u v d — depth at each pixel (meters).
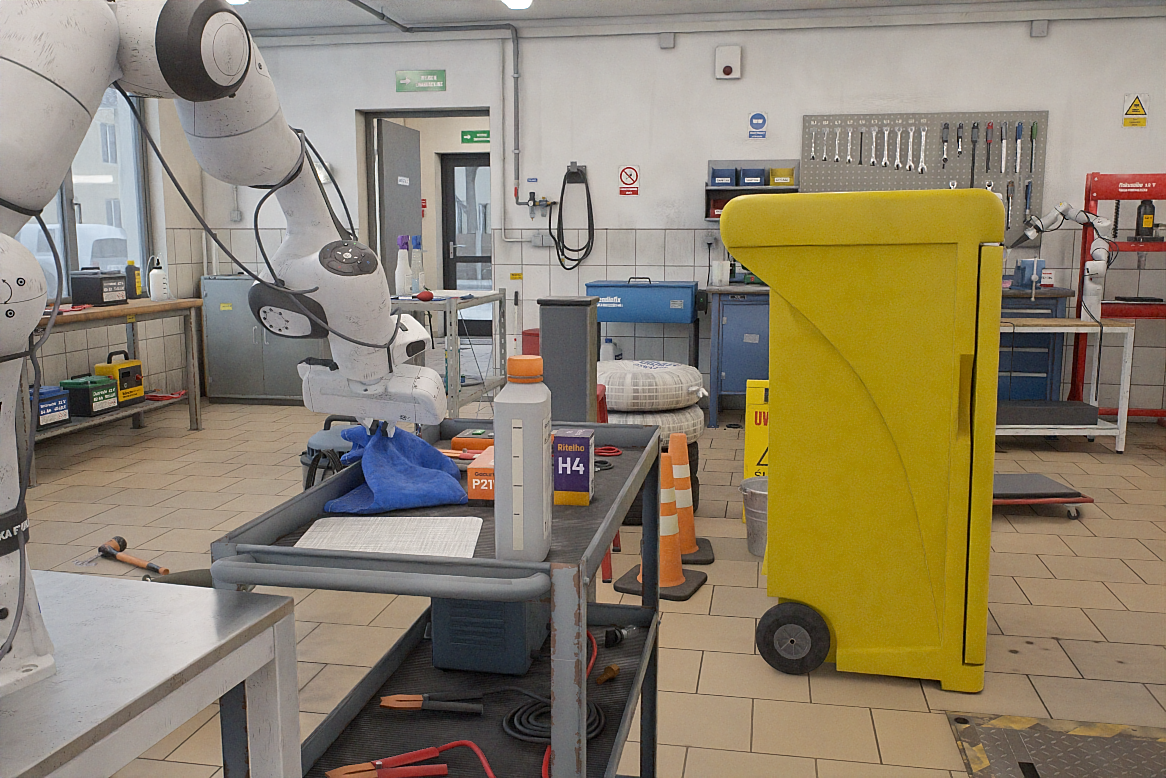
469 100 6.984
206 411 6.880
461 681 1.637
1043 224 6.143
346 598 3.360
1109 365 6.502
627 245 6.937
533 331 6.780
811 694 2.666
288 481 4.943
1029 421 5.625
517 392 1.174
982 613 2.620
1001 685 2.720
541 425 1.146
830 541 2.729
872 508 2.687
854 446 2.675
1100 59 6.248
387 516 1.367
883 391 2.617
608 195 6.911
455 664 1.655
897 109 6.500
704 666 2.836
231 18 0.971
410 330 1.385
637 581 3.463
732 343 6.238
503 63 6.904
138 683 0.860
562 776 1.080
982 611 2.619
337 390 1.411
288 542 1.252
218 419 6.583
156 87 0.979
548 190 6.980
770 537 2.771
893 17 6.382
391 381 1.389
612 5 6.402
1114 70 6.243
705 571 3.635
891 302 2.580
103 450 5.641
